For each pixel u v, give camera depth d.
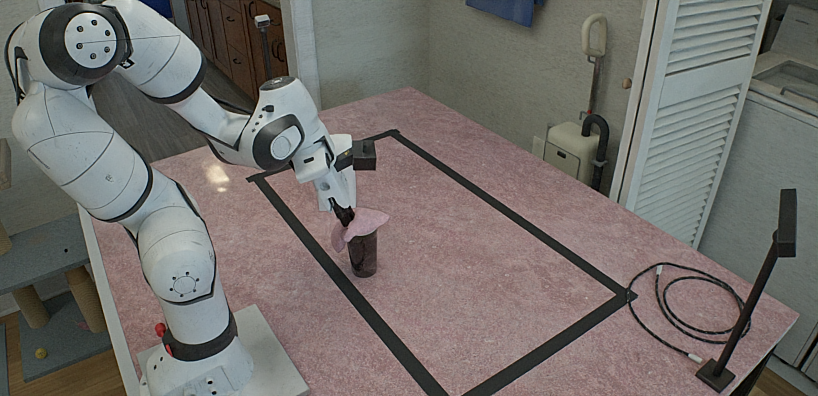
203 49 4.450
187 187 1.632
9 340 2.025
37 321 2.039
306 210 1.517
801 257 1.660
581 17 1.948
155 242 0.765
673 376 1.011
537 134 2.360
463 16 2.513
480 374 1.043
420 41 2.776
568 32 2.025
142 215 0.823
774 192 1.683
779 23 2.095
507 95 2.442
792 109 1.551
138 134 3.533
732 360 1.032
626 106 1.912
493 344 1.105
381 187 1.605
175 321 0.887
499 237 1.397
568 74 2.097
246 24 3.271
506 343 1.106
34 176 2.003
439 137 1.854
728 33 1.414
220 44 3.964
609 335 1.110
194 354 0.919
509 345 1.101
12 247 1.887
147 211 0.823
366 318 1.176
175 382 0.927
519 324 1.148
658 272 1.251
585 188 1.575
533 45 2.203
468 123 1.938
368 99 2.130
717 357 1.041
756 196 1.745
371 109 2.052
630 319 1.144
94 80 0.653
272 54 3.057
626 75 1.868
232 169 1.713
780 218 0.780
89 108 0.707
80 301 1.945
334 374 1.052
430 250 1.362
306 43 2.412
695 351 1.059
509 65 2.365
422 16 2.711
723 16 1.358
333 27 2.466
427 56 2.845
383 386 1.026
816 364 1.704
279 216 1.496
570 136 1.960
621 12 1.795
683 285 1.223
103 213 0.734
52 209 2.101
